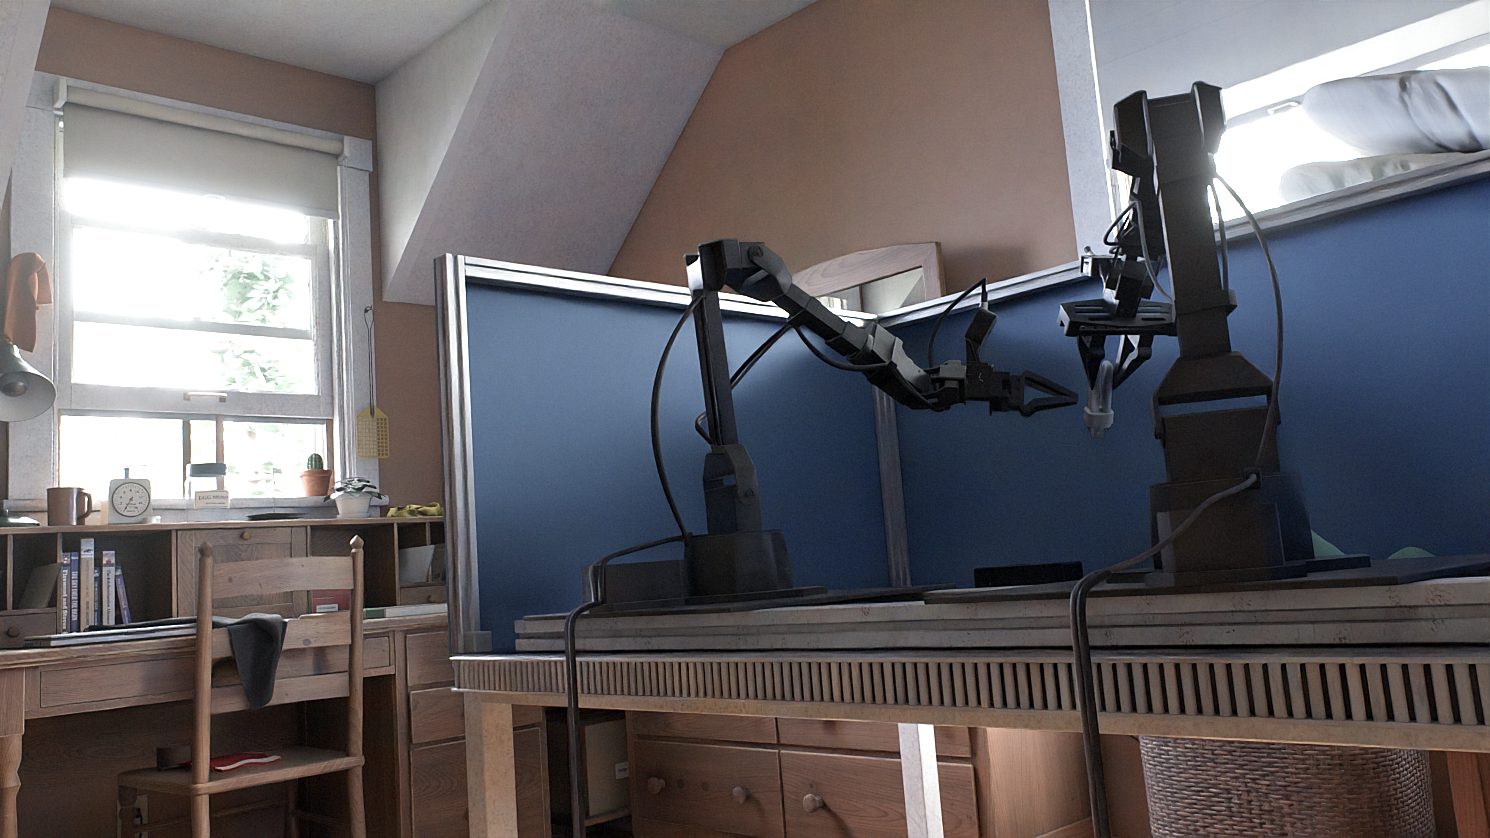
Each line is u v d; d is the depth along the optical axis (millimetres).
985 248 2957
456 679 1559
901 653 1063
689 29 3529
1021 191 2888
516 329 1785
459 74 3373
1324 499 1737
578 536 1804
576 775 1283
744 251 1499
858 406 2300
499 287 1775
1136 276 1436
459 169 3475
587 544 1813
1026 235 2872
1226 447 1019
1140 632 911
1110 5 2696
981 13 2995
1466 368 1611
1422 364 1650
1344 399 1723
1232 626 859
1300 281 1775
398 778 2820
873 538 2271
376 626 2798
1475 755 1700
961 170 3019
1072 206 2765
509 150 3521
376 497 3402
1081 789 2567
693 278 1516
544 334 1818
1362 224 1715
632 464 1897
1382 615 793
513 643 1699
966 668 975
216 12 3216
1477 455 1597
